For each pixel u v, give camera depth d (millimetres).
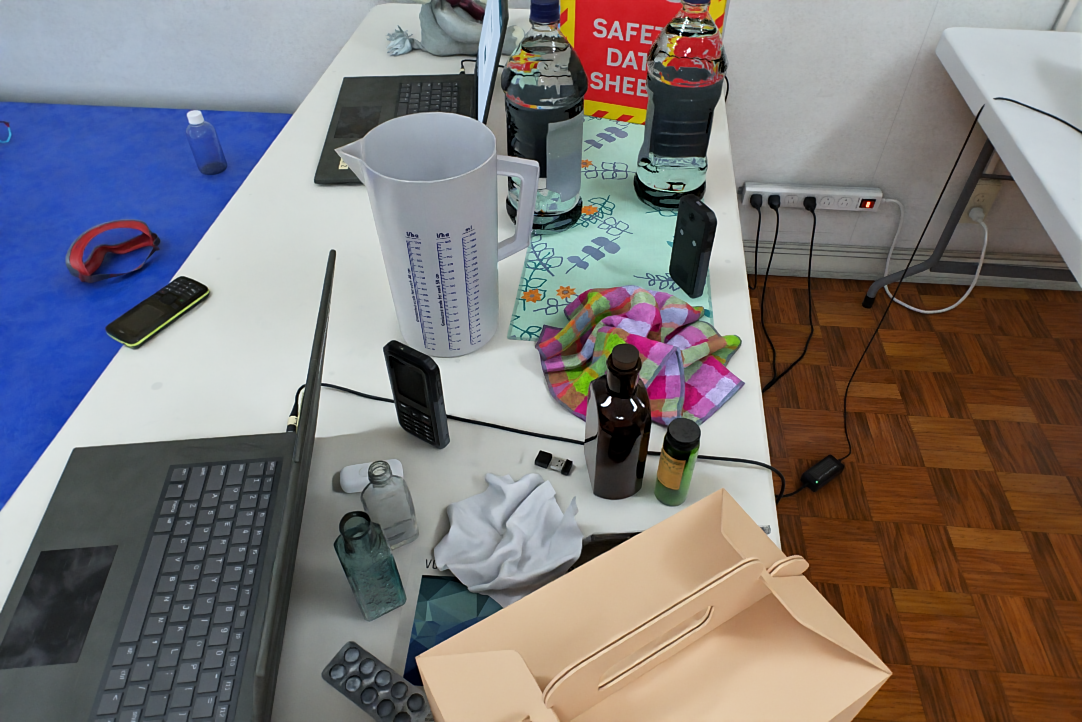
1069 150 1206
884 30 1637
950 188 1901
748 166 1901
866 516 1561
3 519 710
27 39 1810
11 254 1441
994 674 1329
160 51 1805
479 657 414
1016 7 1582
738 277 973
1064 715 1280
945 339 1943
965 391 1813
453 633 632
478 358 866
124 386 833
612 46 1184
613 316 831
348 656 612
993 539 1523
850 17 1623
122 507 702
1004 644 1368
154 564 658
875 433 1719
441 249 747
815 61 1697
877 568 1476
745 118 1809
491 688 404
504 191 1116
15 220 1521
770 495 732
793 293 2073
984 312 2019
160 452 748
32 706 574
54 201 1570
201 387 832
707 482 743
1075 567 1479
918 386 1824
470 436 784
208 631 616
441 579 667
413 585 663
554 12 852
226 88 1861
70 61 1842
